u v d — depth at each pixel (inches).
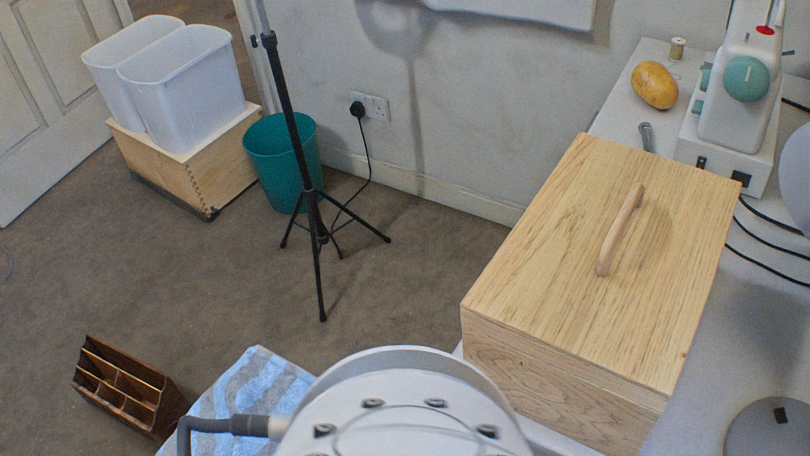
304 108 81.17
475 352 23.38
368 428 4.73
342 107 76.62
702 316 26.89
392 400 5.32
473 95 63.26
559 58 54.20
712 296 27.63
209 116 74.63
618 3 47.10
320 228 66.24
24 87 82.27
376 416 4.97
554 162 63.08
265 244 76.05
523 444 5.32
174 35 75.66
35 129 86.31
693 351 25.62
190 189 77.61
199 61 69.28
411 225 75.38
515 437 5.30
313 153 74.67
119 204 86.13
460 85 63.33
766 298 27.00
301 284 70.44
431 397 5.45
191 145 74.33
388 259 71.69
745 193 31.97
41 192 90.14
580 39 51.57
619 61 50.76
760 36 27.76
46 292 74.44
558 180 25.81
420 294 67.27
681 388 24.40
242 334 66.03
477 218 74.88
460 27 58.18
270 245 75.81
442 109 67.18
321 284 70.08
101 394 57.31
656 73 37.80
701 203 23.75
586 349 19.57
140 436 57.64
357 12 64.26
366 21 64.46
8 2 74.73
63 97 88.88
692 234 22.59
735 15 29.96
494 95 61.65
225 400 25.53
